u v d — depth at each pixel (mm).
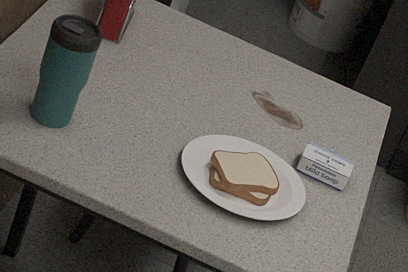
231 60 2202
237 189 1814
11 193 2744
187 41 2204
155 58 2107
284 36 4076
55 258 2693
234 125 2009
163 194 1769
